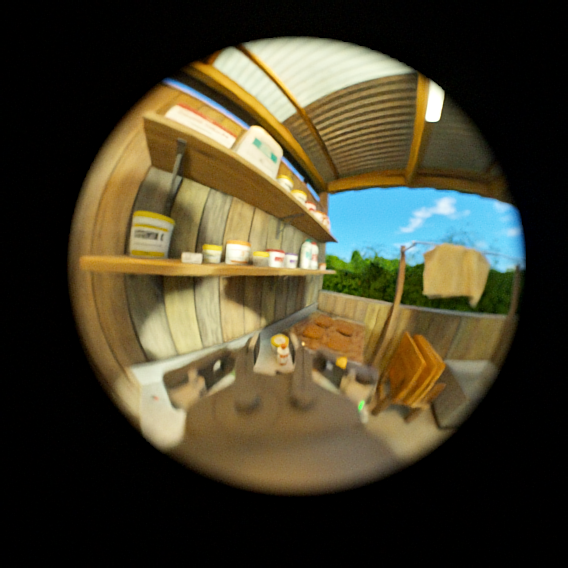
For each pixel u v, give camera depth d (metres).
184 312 0.276
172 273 0.136
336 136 0.640
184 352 0.244
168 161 0.111
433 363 0.229
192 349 0.277
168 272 0.129
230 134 0.154
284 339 0.560
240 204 0.435
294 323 0.897
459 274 0.266
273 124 0.436
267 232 0.602
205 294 0.355
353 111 0.329
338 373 0.054
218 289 0.418
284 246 0.738
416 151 0.309
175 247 0.245
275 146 0.293
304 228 0.796
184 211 0.248
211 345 0.357
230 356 0.062
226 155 0.173
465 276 0.229
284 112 0.424
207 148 0.133
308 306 1.125
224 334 0.420
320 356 0.074
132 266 0.066
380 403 0.368
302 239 0.924
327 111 0.386
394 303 0.754
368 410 0.399
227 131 0.143
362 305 1.005
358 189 1.130
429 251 0.469
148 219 0.109
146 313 0.151
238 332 0.488
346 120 0.438
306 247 0.777
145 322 0.142
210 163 0.185
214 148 0.140
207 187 0.292
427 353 0.327
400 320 0.738
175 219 0.227
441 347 0.373
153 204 0.148
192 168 0.179
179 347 0.232
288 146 0.661
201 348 0.313
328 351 0.077
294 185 0.736
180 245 0.260
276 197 0.410
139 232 0.097
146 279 0.162
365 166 0.953
